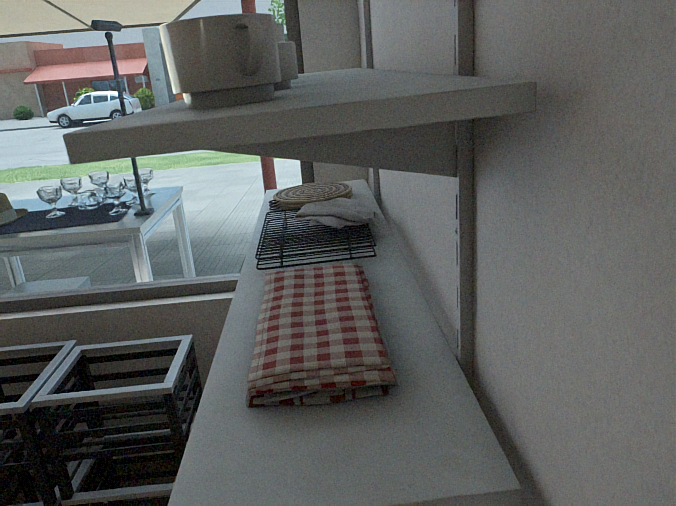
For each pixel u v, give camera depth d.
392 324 0.700
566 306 0.355
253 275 0.918
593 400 0.330
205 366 1.816
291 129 0.325
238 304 0.810
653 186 0.251
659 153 0.245
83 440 1.682
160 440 1.726
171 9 5.200
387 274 0.861
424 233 0.823
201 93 0.408
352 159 0.532
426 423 0.507
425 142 0.531
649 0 0.242
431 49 0.666
